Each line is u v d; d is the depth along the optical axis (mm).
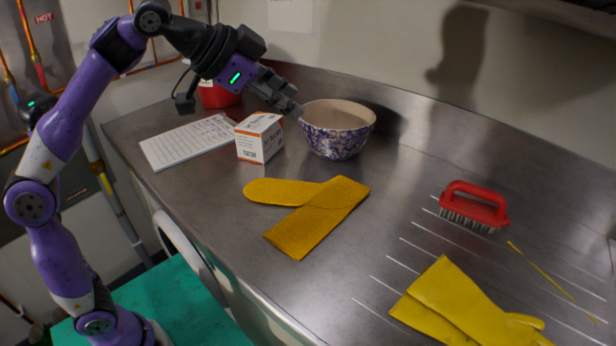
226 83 299
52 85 749
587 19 202
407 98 714
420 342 340
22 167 209
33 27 616
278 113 965
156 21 224
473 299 370
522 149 552
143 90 1057
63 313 869
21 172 209
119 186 1132
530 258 439
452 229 517
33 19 604
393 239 503
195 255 807
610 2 209
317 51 855
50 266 252
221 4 1044
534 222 516
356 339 352
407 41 648
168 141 807
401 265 454
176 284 630
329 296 411
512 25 458
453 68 601
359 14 697
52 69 727
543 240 471
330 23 772
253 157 701
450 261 439
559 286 377
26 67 650
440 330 345
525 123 533
